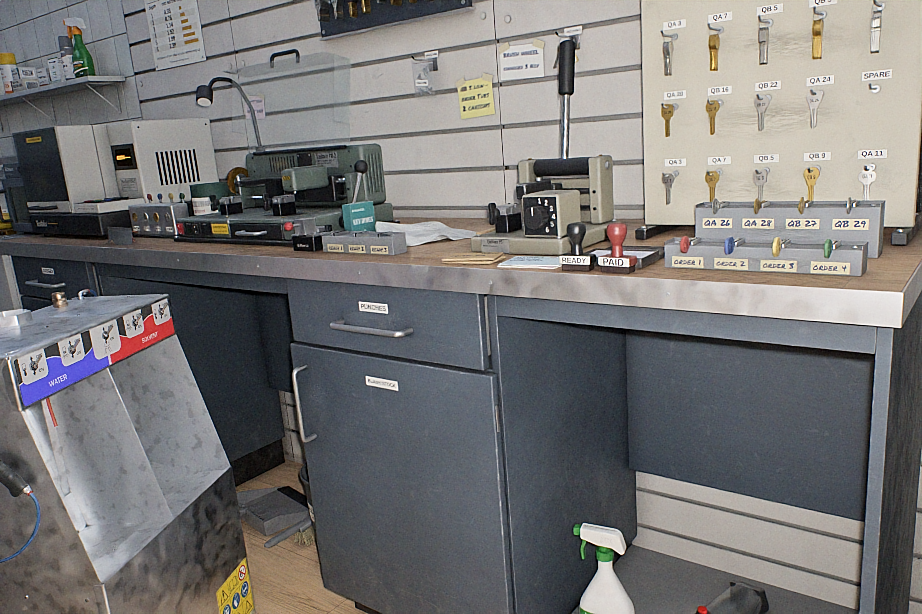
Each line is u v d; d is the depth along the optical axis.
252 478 2.559
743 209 1.118
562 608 1.538
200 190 2.111
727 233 1.141
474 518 1.363
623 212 1.661
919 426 1.315
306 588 1.898
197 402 1.629
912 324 1.062
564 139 1.403
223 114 2.437
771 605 1.535
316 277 1.441
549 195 1.232
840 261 0.935
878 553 0.961
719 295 0.964
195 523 1.504
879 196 1.144
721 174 1.281
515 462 1.336
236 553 1.663
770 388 1.506
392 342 1.382
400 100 1.971
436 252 1.392
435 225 1.699
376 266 1.333
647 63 1.313
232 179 2.051
